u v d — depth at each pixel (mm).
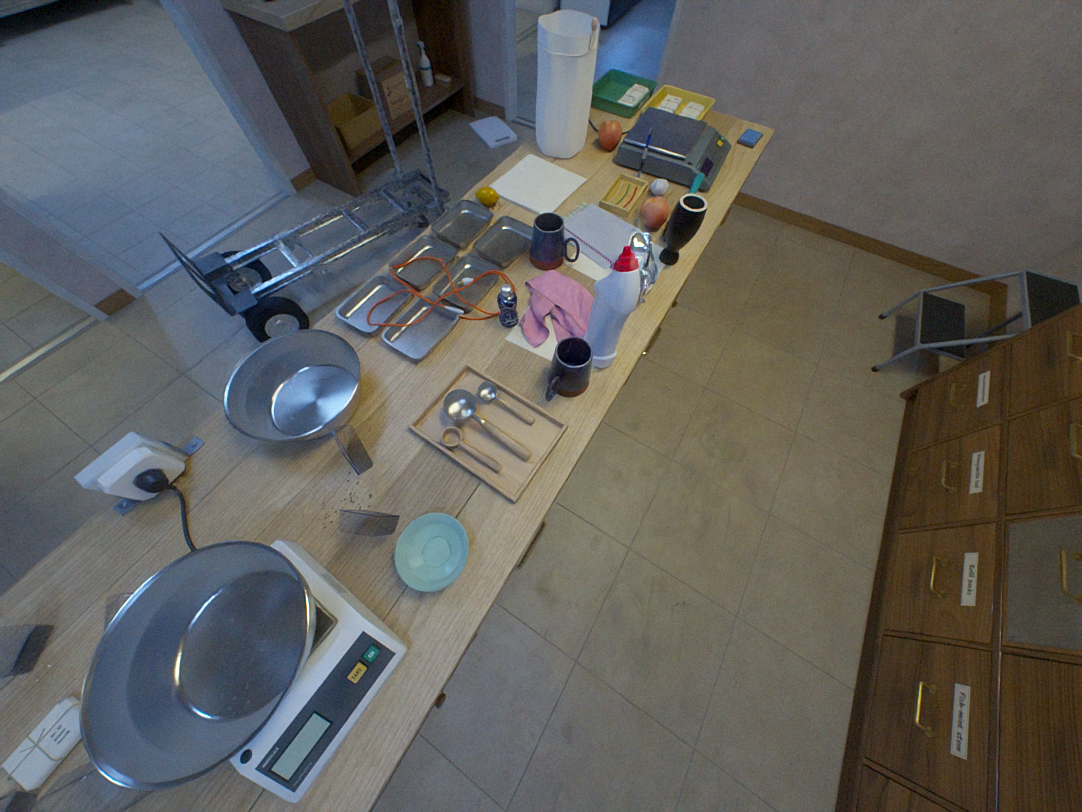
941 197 1898
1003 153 1686
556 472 698
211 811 485
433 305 843
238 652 501
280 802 489
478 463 699
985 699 909
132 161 2515
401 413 749
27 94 2863
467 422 737
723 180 1122
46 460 1568
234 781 498
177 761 413
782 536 1477
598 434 1664
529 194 1060
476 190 1081
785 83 1881
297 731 484
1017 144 1647
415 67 2687
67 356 1804
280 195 2381
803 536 1479
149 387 1734
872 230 2152
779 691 1249
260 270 1889
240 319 1925
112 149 2571
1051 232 1793
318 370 788
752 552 1448
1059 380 1146
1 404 1682
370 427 734
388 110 2365
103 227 2220
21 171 2440
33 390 1717
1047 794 750
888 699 1110
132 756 406
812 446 1656
